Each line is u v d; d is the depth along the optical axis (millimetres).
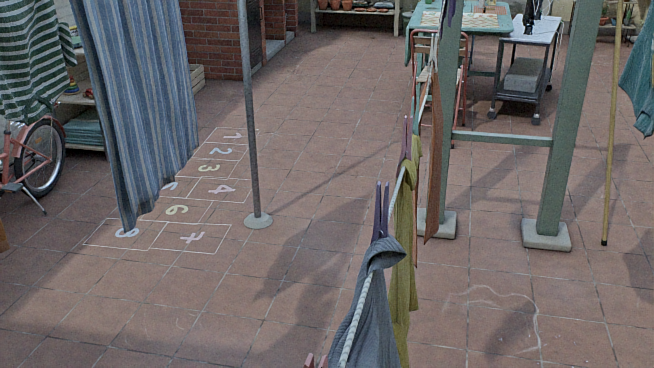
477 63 6200
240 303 2770
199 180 3893
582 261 3037
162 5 2079
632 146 4294
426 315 2680
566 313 2682
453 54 2834
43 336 2587
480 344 2512
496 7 5117
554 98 5219
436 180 1429
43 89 1560
